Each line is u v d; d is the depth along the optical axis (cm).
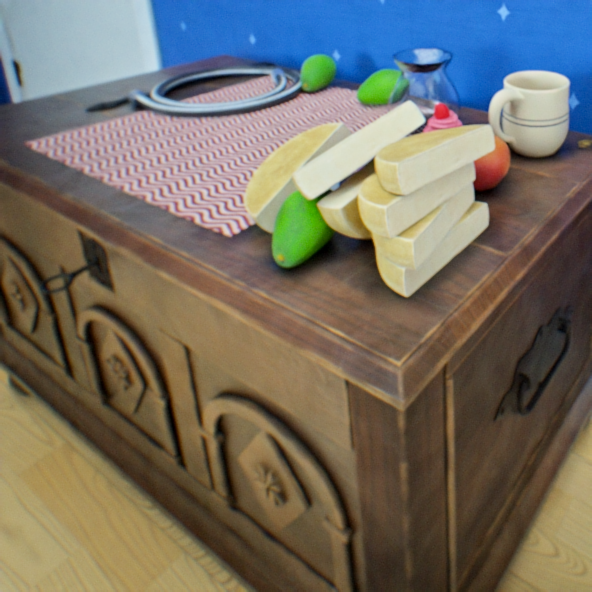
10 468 86.5
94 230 60.3
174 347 61.2
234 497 64.5
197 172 71.0
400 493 46.4
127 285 63.3
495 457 62.2
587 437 92.9
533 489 72.7
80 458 88.2
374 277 51.7
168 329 60.8
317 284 50.7
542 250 58.4
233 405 56.7
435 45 102.6
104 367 75.1
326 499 52.0
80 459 88.0
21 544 76.4
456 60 101.1
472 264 53.8
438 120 73.3
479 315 48.7
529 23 91.6
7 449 89.4
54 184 67.6
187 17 139.5
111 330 68.8
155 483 73.3
